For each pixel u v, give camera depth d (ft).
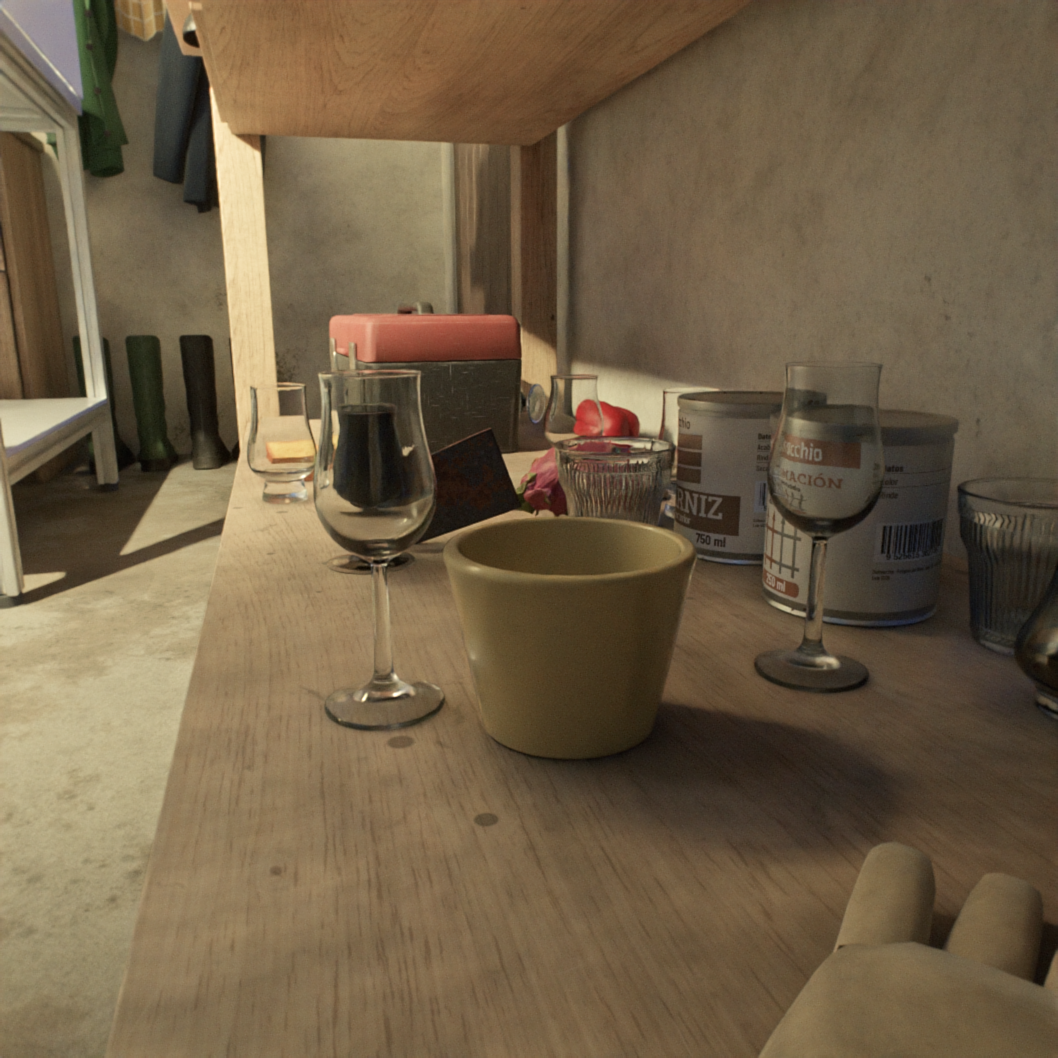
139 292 8.858
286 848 1.052
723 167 3.640
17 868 2.369
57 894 2.262
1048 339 2.169
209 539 5.798
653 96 4.233
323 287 9.295
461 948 0.885
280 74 3.610
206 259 8.947
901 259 2.654
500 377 3.847
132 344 7.952
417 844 1.058
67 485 7.653
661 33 3.106
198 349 8.093
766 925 0.915
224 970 0.857
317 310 9.331
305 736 1.329
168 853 1.044
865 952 0.765
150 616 4.333
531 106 4.203
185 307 8.996
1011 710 1.400
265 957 0.874
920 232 2.569
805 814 1.116
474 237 8.140
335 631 1.766
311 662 1.610
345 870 1.010
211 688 1.501
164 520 6.338
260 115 4.358
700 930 0.908
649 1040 0.772
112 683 3.551
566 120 4.517
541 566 1.467
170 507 6.761
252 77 3.653
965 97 2.371
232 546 2.413
